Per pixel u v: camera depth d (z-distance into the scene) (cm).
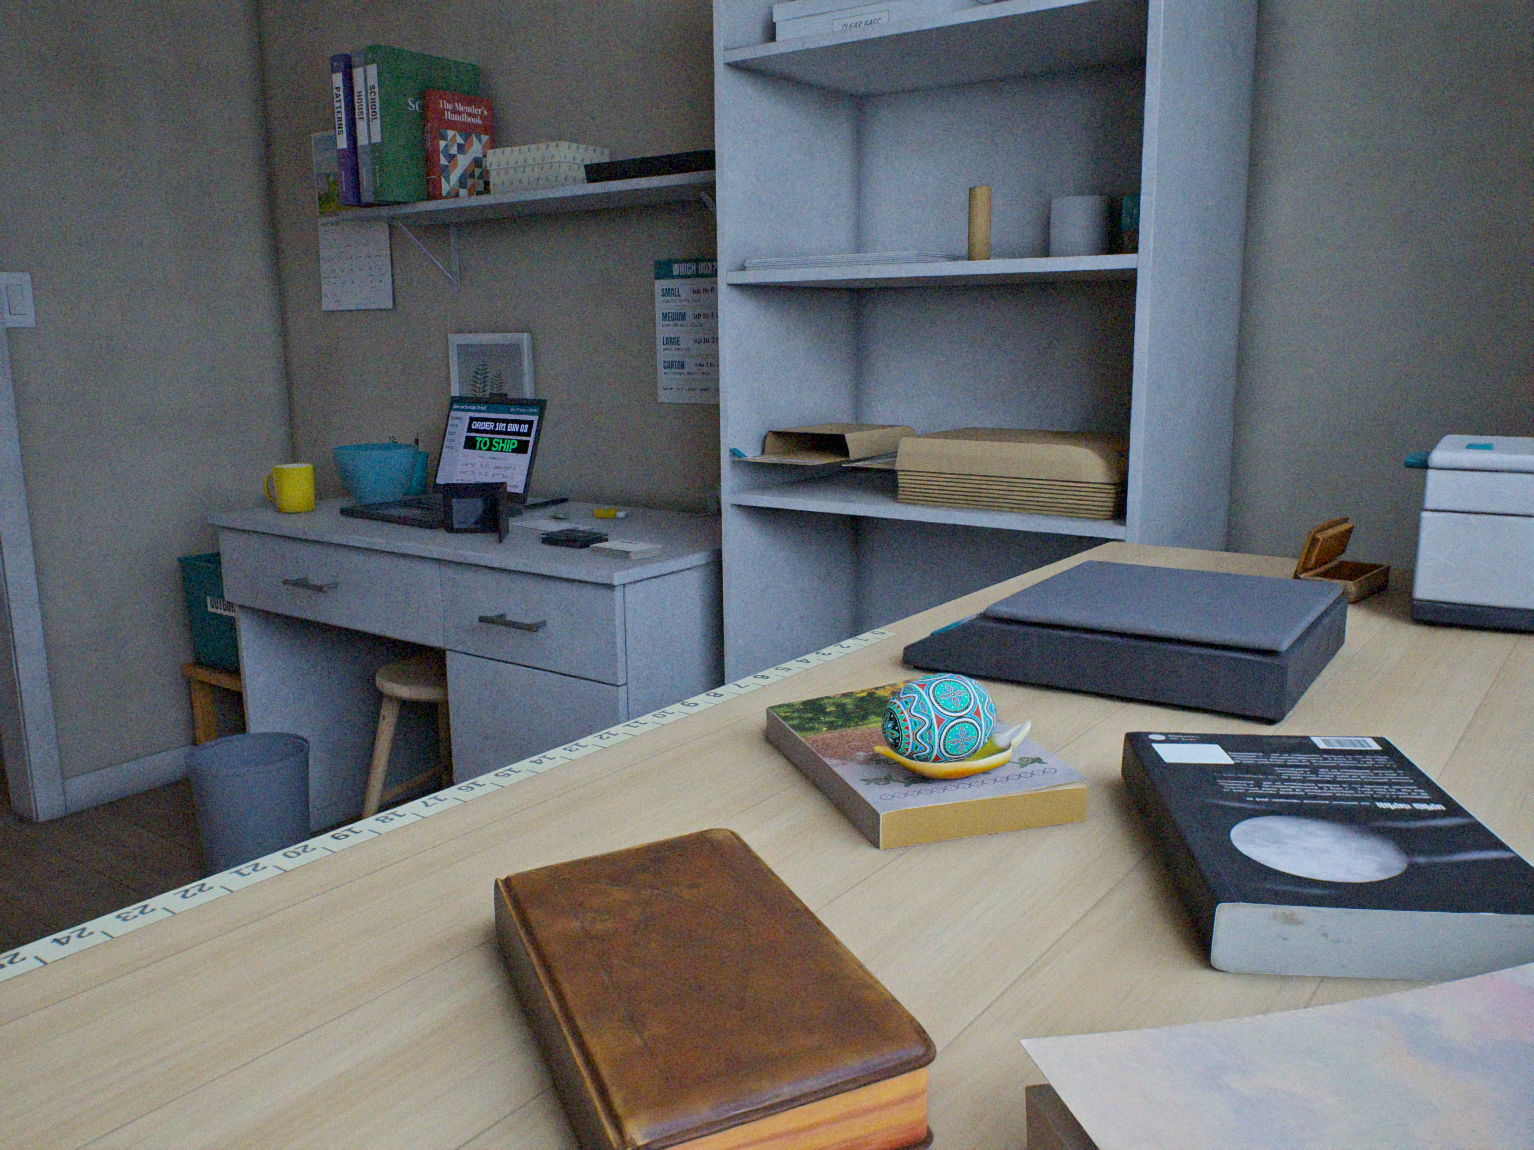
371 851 57.1
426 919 50.4
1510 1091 33.8
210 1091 39.0
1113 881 53.2
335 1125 37.3
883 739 65.8
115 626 302.8
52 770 292.8
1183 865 50.3
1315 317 179.8
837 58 182.9
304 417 330.4
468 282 284.3
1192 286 166.1
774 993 38.5
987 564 215.5
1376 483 178.6
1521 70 160.2
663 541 219.7
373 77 247.8
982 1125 37.0
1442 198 167.9
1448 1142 31.7
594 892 46.1
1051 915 50.2
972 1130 36.7
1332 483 182.1
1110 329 196.0
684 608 208.2
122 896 253.2
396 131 251.5
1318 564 108.6
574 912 44.6
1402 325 173.3
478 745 220.6
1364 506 180.0
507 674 212.8
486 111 265.0
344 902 52.0
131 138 293.3
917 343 216.6
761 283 191.1
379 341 306.7
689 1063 35.2
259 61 316.8
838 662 88.8
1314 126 175.8
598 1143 33.2
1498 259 165.2
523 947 42.8
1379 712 75.8
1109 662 78.3
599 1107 33.8
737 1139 33.5
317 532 236.8
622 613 196.3
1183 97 155.9
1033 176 199.3
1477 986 38.7
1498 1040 36.0
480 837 58.6
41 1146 36.4
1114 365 196.5
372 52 246.8
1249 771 58.4
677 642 207.7
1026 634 81.0
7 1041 41.8
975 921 49.8
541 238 268.5
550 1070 40.0
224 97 310.4
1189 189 161.2
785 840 57.9
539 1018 40.4
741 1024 37.0
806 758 65.9
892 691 73.1
